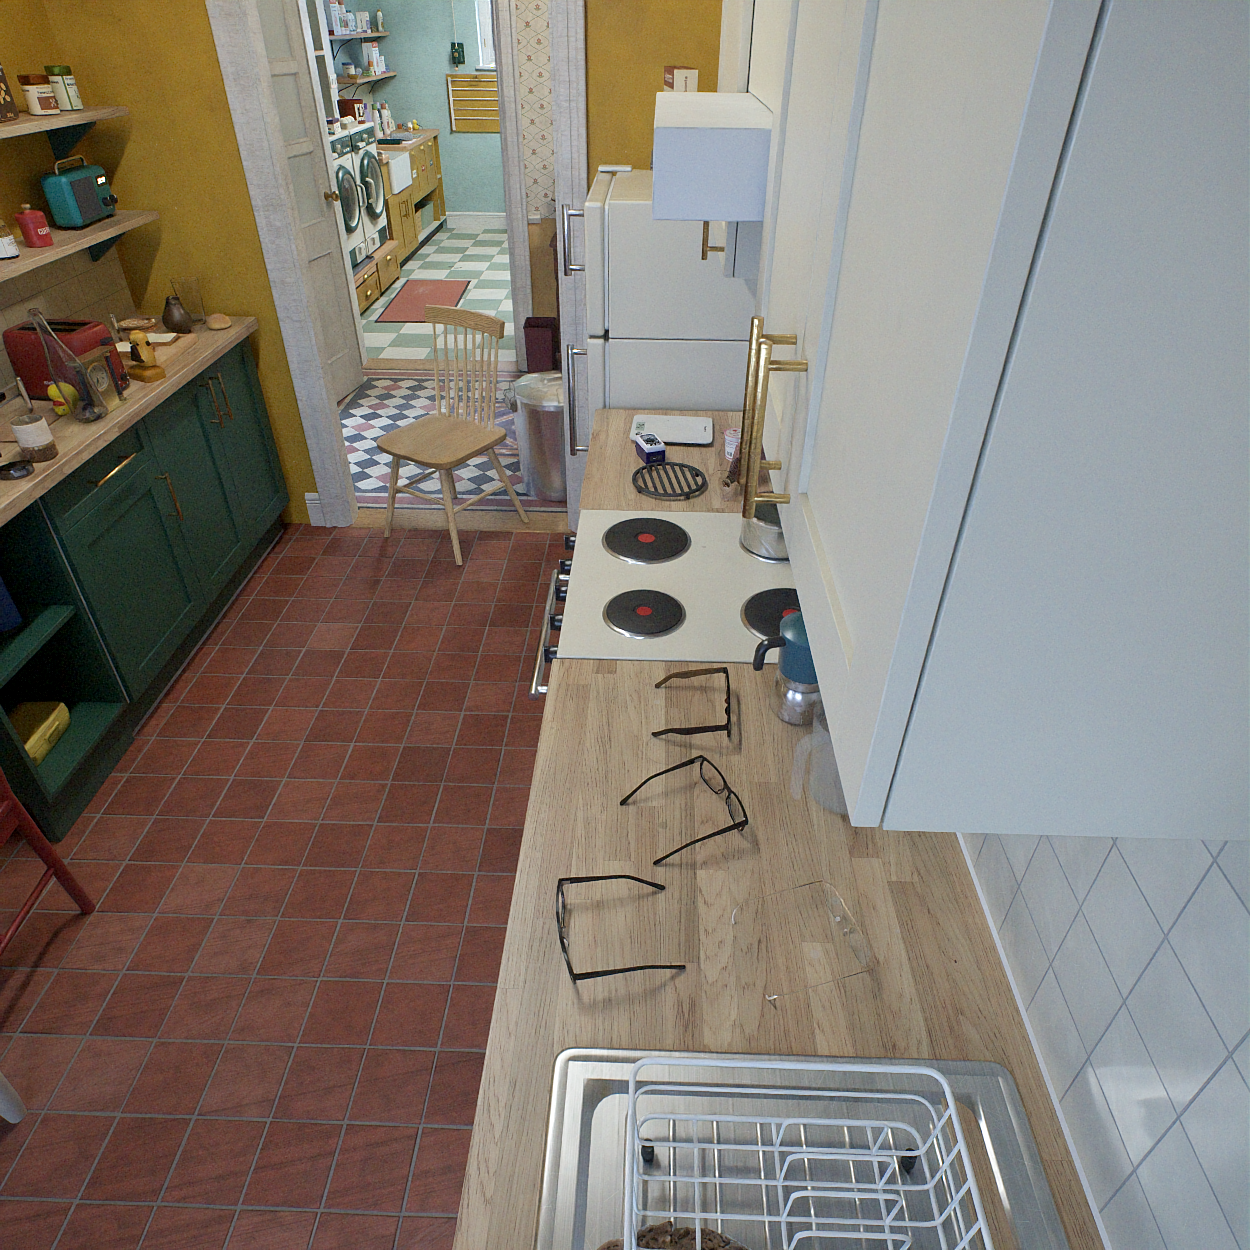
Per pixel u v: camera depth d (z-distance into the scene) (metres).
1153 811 0.519
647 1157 0.841
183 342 2.829
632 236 2.211
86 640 2.369
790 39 0.894
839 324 0.645
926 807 0.523
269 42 3.910
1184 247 0.333
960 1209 0.749
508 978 1.002
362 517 3.771
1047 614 0.436
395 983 1.970
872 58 0.564
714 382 2.432
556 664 1.485
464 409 3.514
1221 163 0.315
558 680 1.449
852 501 0.589
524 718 2.712
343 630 3.090
